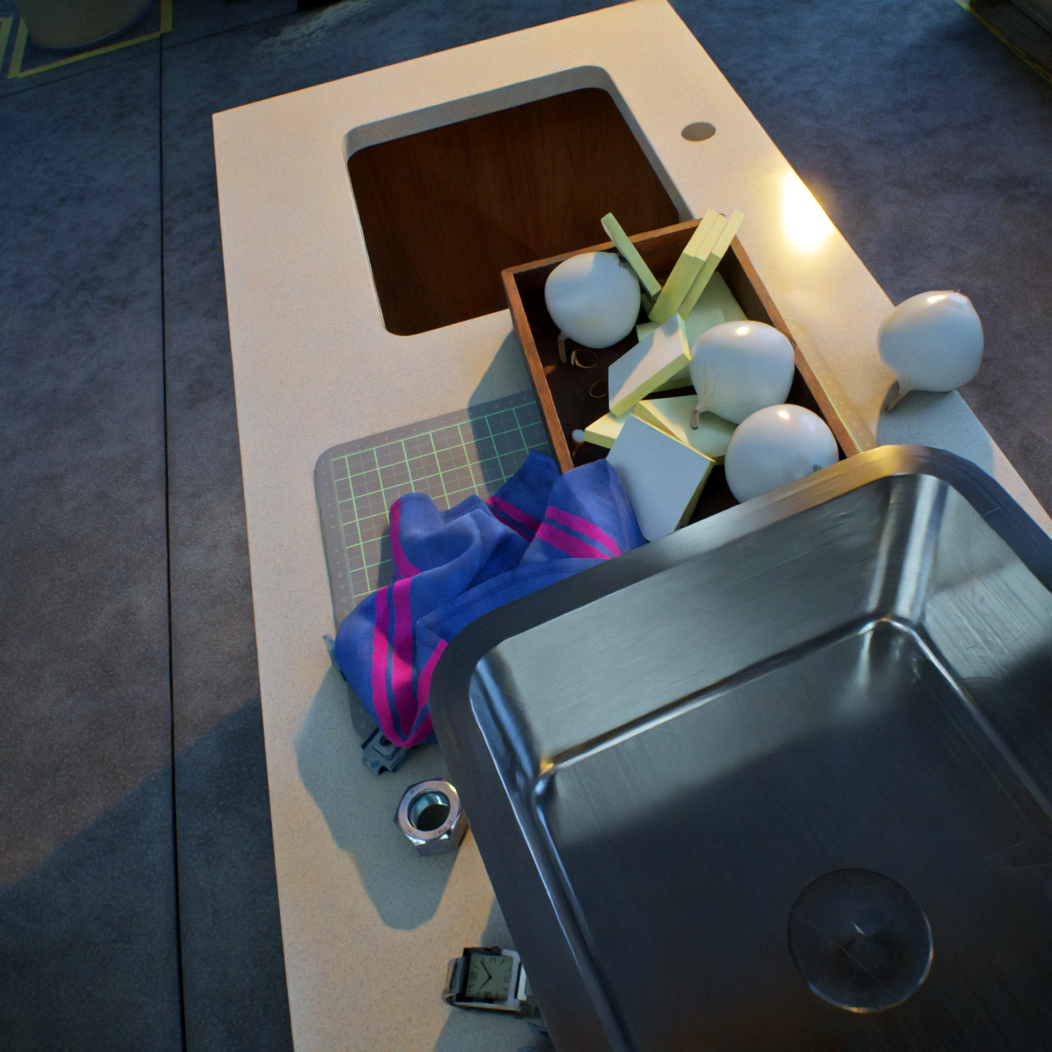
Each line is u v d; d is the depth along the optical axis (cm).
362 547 85.9
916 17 313.7
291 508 90.0
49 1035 162.5
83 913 174.6
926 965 60.3
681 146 115.2
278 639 81.7
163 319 273.0
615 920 64.6
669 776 69.9
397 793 72.3
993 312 232.1
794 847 65.8
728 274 96.9
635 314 90.3
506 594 75.6
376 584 83.3
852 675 72.6
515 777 66.9
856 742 69.5
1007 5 308.6
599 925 64.5
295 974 65.6
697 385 83.0
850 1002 59.7
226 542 221.4
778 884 64.6
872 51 304.7
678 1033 60.1
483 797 54.8
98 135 338.1
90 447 245.6
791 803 67.6
